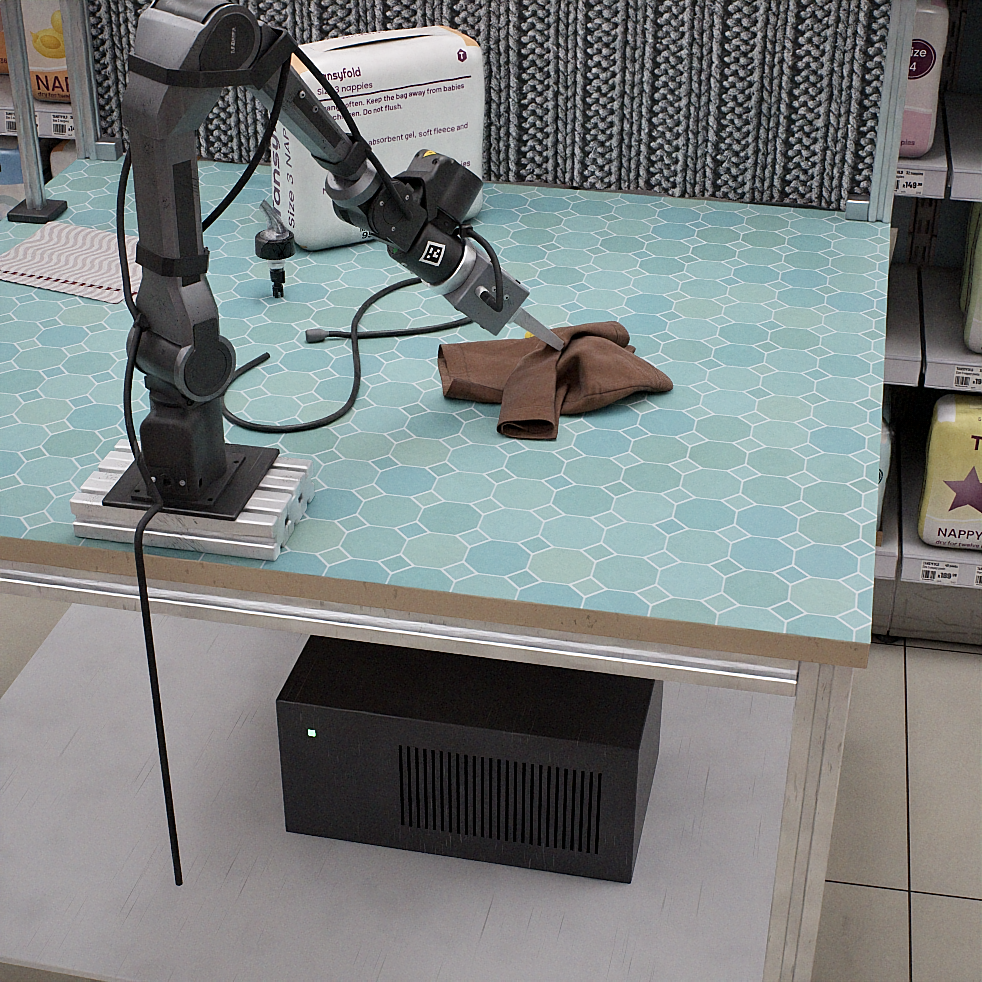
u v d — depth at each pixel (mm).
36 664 2473
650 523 1619
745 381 1873
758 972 1966
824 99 2252
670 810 2207
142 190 1453
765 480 1689
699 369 1897
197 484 1547
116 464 1631
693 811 2206
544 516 1629
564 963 1978
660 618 1487
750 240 2218
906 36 2145
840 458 1727
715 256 2172
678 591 1521
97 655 2493
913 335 2800
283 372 1888
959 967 2286
